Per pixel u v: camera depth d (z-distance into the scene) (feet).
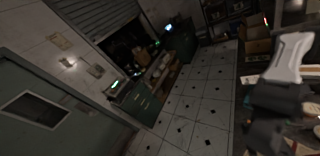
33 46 3.535
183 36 7.818
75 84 4.338
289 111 0.646
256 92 0.771
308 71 1.728
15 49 3.260
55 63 3.918
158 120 6.388
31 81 3.688
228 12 6.720
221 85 5.772
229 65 6.489
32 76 3.710
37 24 3.624
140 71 6.045
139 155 5.407
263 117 0.751
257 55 2.616
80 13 4.460
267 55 2.360
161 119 6.319
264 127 0.695
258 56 2.468
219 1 6.803
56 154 4.075
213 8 6.922
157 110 6.313
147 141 5.747
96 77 4.806
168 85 7.844
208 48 9.145
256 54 2.653
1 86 3.240
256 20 3.391
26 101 11.980
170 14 9.950
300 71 1.788
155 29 8.251
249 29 2.951
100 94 5.040
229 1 6.289
